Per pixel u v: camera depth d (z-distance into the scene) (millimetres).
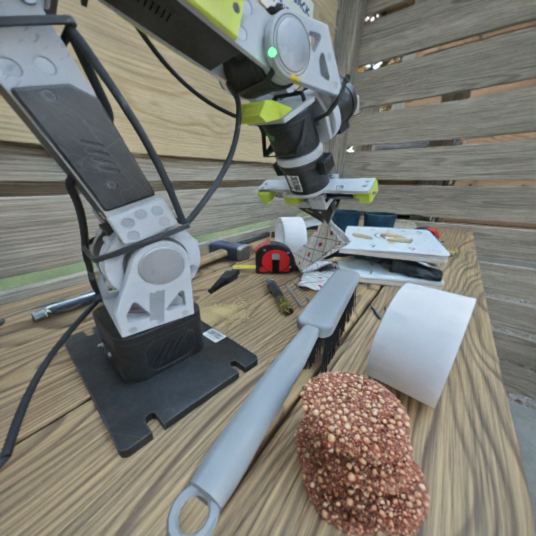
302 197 335
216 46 199
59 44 137
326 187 326
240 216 781
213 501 106
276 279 466
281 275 485
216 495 105
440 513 146
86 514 145
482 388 228
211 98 572
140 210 179
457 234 842
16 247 389
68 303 349
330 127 287
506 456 175
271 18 197
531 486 814
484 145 869
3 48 127
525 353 1002
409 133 974
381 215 627
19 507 149
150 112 475
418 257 412
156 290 204
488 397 219
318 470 145
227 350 262
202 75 541
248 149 708
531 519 145
